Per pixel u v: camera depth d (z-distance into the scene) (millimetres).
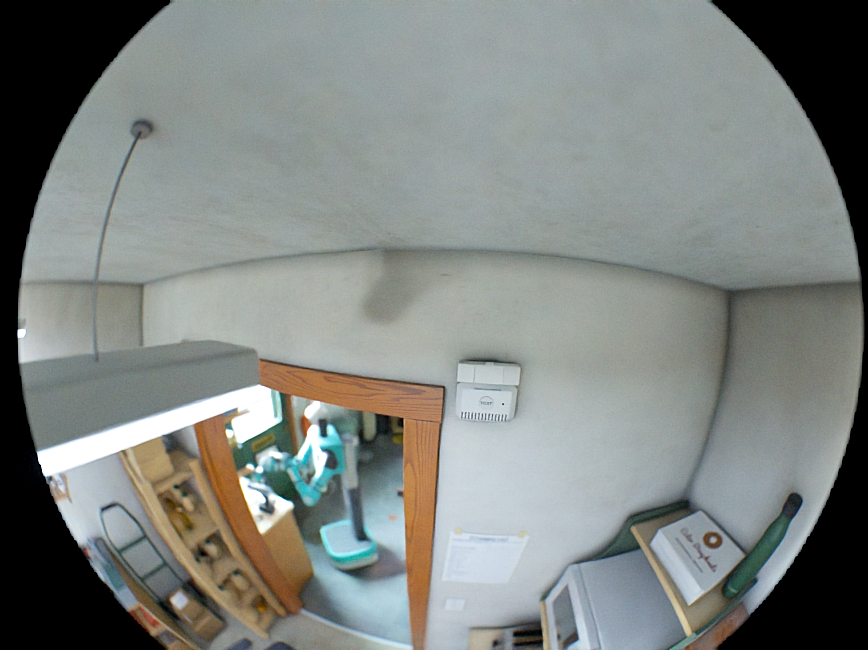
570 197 222
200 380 122
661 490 443
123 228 151
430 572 548
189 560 347
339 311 551
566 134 127
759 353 263
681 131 74
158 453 478
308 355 569
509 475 510
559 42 53
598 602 273
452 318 515
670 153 100
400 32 58
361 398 532
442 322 518
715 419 402
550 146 146
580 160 154
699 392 423
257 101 84
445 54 74
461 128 141
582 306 474
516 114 118
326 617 851
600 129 110
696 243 225
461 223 347
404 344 532
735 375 351
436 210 303
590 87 77
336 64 74
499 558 522
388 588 1317
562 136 131
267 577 741
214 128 90
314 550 1581
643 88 59
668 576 189
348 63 75
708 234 185
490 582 531
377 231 397
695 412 426
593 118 102
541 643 352
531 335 493
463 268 507
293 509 2082
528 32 52
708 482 342
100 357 53
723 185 93
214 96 61
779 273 144
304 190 230
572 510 489
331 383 542
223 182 169
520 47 63
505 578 523
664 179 134
